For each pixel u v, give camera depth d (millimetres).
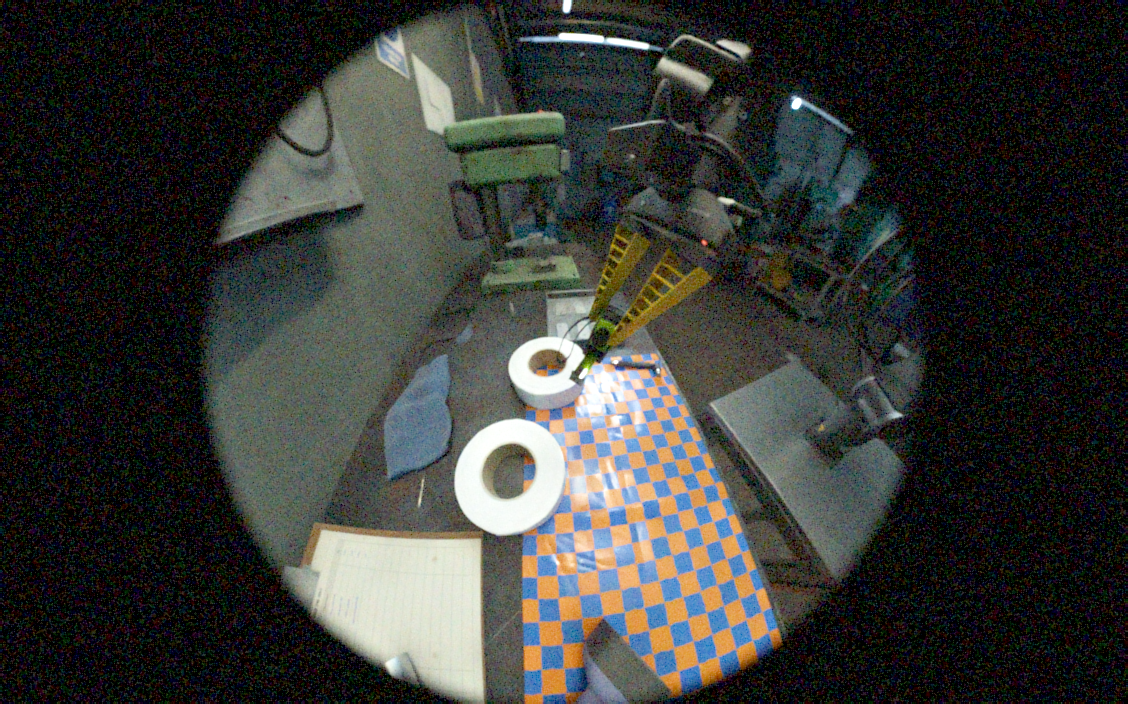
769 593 145
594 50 3236
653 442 322
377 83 319
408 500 253
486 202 597
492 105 1512
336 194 296
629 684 84
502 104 1955
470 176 505
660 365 451
